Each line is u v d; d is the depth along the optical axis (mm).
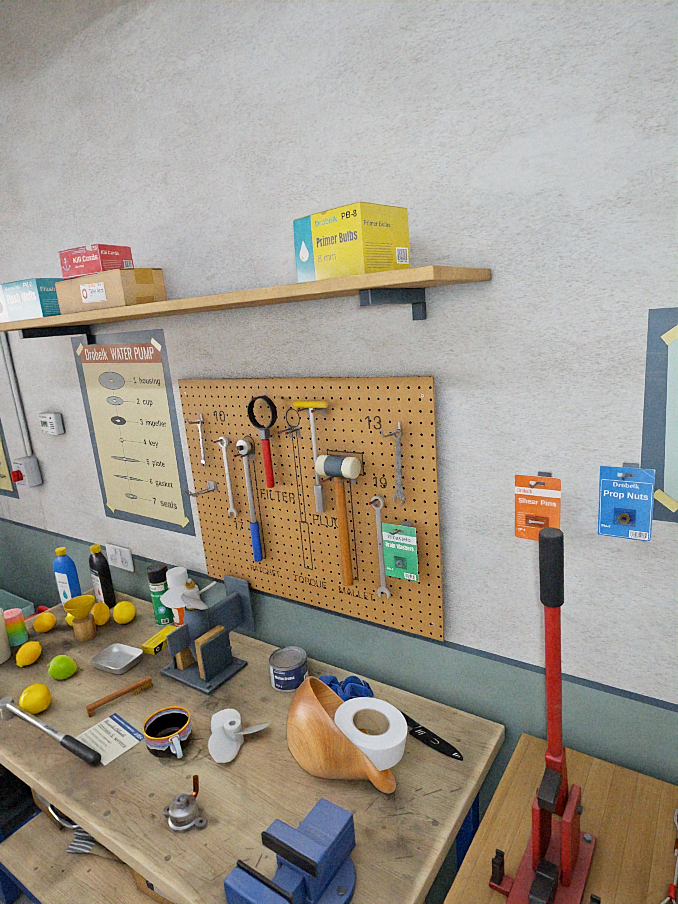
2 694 1538
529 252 1002
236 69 1252
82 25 1488
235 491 1574
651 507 945
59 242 1785
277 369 1404
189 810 1073
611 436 1002
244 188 1322
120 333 1725
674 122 842
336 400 1297
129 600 2018
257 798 1130
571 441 1044
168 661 1624
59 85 1599
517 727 1268
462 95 1000
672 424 942
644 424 967
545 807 840
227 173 1339
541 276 1001
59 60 1572
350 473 1259
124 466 1893
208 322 1500
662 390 939
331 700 1276
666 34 822
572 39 887
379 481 1286
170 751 1229
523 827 1018
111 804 1146
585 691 1153
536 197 974
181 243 1483
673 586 1006
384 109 1086
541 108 936
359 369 1267
